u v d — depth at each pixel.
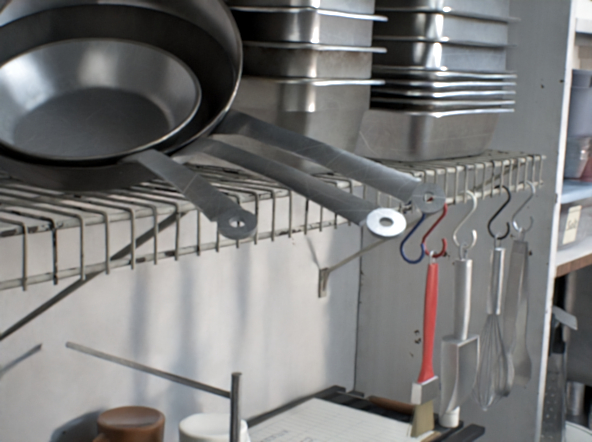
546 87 1.446
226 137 1.027
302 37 0.957
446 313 1.591
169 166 0.743
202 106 0.937
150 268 1.274
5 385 1.110
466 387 1.284
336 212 0.706
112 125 0.897
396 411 1.526
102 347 1.224
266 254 1.469
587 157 1.713
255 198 0.881
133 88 0.941
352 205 0.709
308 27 0.957
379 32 1.180
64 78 0.934
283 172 0.750
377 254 1.658
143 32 0.983
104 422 1.175
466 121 1.251
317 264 1.581
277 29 0.962
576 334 2.111
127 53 0.937
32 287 1.123
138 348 1.275
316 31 0.964
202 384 1.009
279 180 0.742
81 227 0.719
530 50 1.455
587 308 2.090
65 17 0.972
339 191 0.725
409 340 1.639
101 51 0.938
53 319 1.154
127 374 1.265
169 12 1.014
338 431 1.425
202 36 0.952
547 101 1.448
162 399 1.326
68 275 0.719
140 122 0.902
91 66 0.940
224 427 1.179
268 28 0.968
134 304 1.259
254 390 1.490
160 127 0.898
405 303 1.636
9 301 1.100
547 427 1.692
